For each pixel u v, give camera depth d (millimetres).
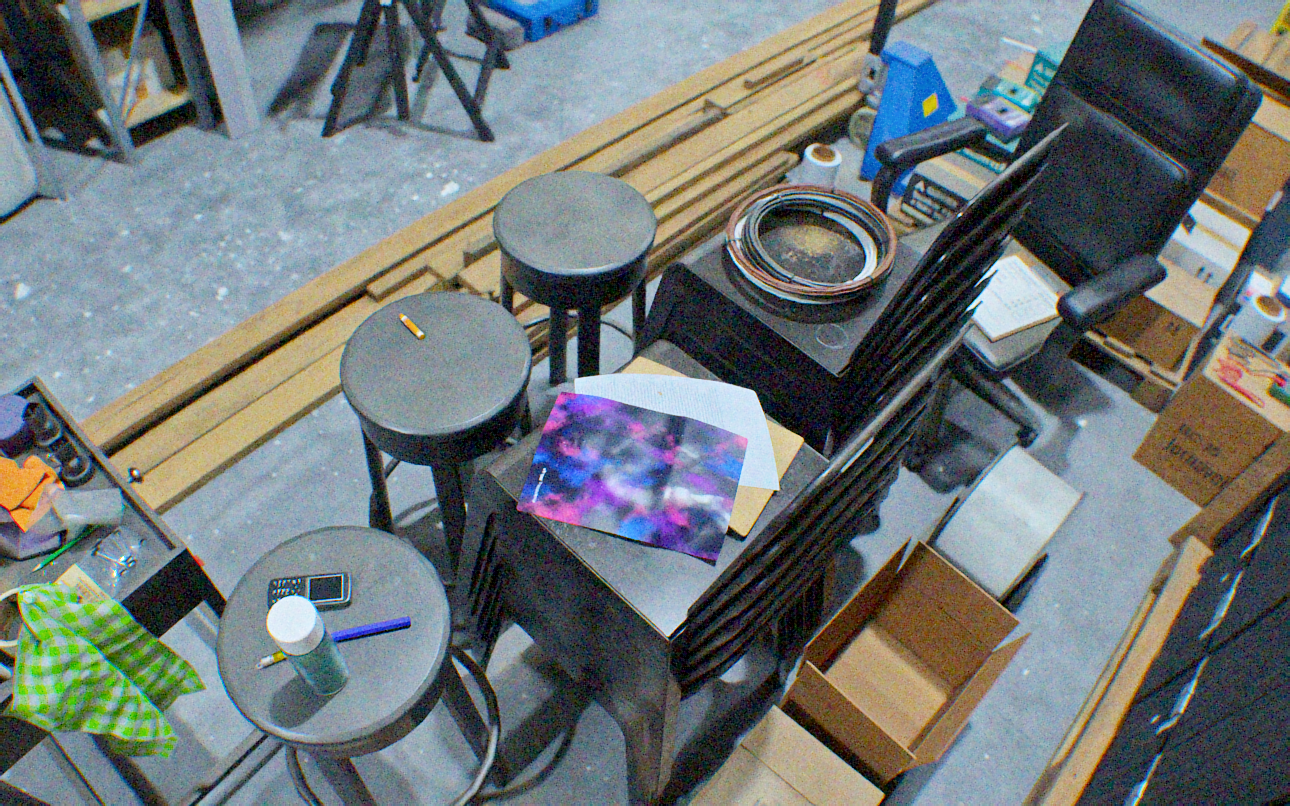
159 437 2144
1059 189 2134
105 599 1113
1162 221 1935
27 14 3165
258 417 2215
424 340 1495
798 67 3314
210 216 2770
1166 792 1171
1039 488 1803
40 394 1327
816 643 1628
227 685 1079
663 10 3930
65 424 1294
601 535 1177
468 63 3492
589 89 3420
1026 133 2175
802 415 1513
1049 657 1990
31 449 1257
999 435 2430
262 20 3659
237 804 1628
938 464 2346
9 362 2302
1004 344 1991
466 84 3384
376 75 3392
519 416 1531
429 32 2774
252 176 2920
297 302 2441
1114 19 1856
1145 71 1846
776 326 1461
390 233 2772
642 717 1255
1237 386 2071
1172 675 1547
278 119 3154
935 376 1792
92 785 1607
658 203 2651
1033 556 1735
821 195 1612
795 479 1263
